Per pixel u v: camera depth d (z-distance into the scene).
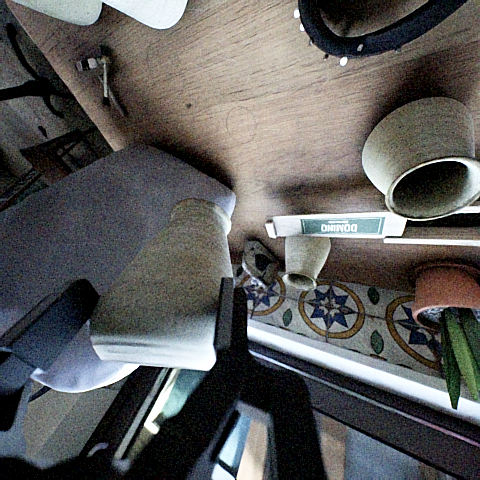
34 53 1.138
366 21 0.170
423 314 0.322
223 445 0.057
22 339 0.070
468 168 0.140
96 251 0.208
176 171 0.315
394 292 0.452
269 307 0.516
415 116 0.167
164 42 0.240
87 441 0.513
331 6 0.171
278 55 0.208
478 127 0.191
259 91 0.240
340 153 0.257
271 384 0.055
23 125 1.734
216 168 0.355
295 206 0.351
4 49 1.199
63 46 0.294
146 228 0.242
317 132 0.249
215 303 0.098
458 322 0.299
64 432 0.467
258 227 0.434
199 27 0.216
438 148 0.141
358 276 0.427
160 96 0.294
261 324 0.455
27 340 0.071
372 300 0.454
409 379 0.316
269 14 0.189
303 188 0.317
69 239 0.204
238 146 0.306
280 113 0.249
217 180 0.359
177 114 0.305
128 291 0.089
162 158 0.327
